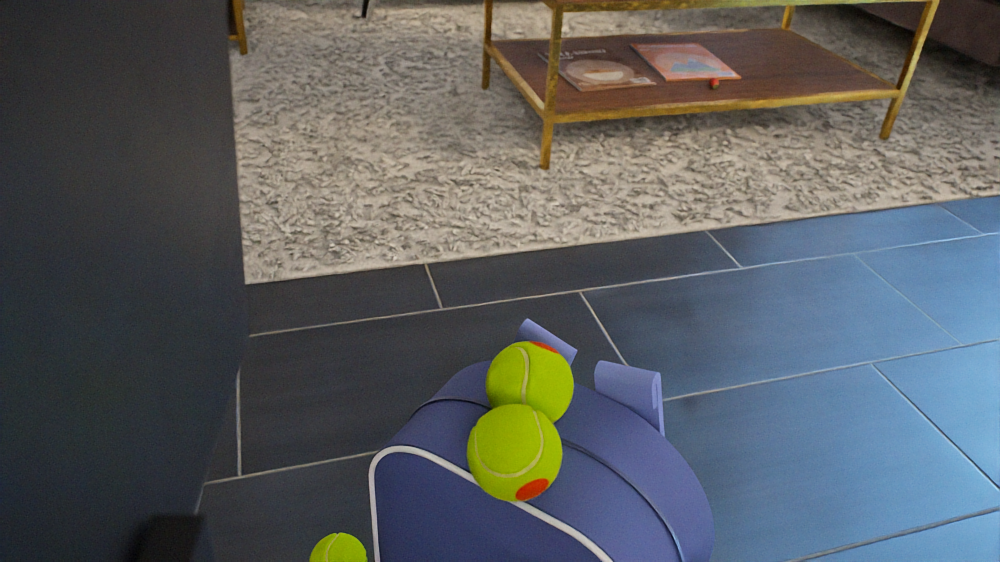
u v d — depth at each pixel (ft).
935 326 4.560
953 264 5.152
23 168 0.488
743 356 4.238
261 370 3.949
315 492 3.326
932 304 4.749
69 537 0.601
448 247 4.962
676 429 3.749
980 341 4.460
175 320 0.854
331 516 3.227
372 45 8.096
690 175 6.004
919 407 3.968
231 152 1.077
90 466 0.634
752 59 6.986
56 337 0.553
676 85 6.325
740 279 4.872
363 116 6.587
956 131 7.028
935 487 3.526
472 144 6.225
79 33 0.557
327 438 3.587
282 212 5.171
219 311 1.069
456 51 8.179
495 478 1.652
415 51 8.112
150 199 0.741
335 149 6.008
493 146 6.263
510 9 9.507
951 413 3.942
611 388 2.020
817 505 3.405
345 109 6.662
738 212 5.547
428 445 1.900
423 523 1.969
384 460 2.003
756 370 4.145
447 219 5.256
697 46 7.160
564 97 5.978
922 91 7.876
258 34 8.315
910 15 8.229
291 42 8.151
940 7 7.855
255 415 3.685
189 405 0.941
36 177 0.506
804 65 6.919
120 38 0.636
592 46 7.065
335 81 7.221
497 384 1.836
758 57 7.043
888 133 6.727
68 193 0.556
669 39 7.362
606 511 1.767
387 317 4.366
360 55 7.922
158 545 0.760
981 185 6.076
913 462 3.647
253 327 4.232
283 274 4.620
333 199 5.406
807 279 4.911
